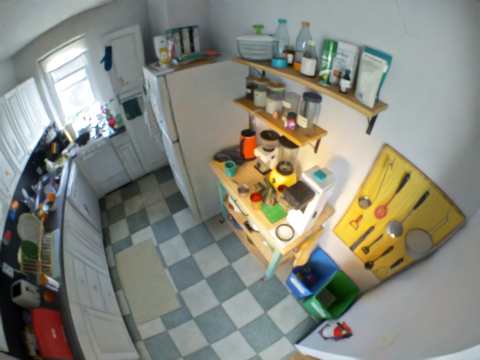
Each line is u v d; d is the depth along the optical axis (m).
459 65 0.220
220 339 1.255
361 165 0.872
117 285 1.524
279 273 1.710
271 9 0.833
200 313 1.427
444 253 0.432
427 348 0.146
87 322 0.714
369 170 0.837
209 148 1.516
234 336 1.278
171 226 2.094
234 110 1.417
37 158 1.436
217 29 1.377
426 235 0.545
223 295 1.563
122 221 2.108
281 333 1.282
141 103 1.961
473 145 0.287
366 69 0.497
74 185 1.510
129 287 1.526
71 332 0.493
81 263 1.097
